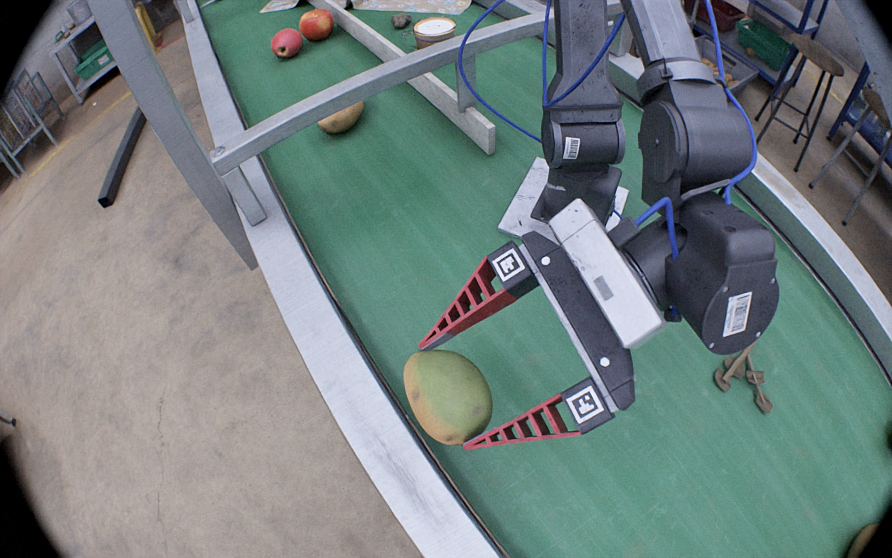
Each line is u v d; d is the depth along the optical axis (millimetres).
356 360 443
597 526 387
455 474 427
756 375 445
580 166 482
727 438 418
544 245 306
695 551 356
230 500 1129
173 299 1510
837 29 2333
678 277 239
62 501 1034
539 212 570
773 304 210
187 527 1067
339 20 870
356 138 680
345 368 438
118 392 1308
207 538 1054
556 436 273
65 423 1221
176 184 1840
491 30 529
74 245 1713
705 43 2052
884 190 1669
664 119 228
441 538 350
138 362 1374
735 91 1891
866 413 395
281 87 781
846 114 1653
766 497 372
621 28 646
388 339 507
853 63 2383
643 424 439
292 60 834
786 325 481
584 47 393
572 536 384
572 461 426
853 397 412
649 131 251
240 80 817
